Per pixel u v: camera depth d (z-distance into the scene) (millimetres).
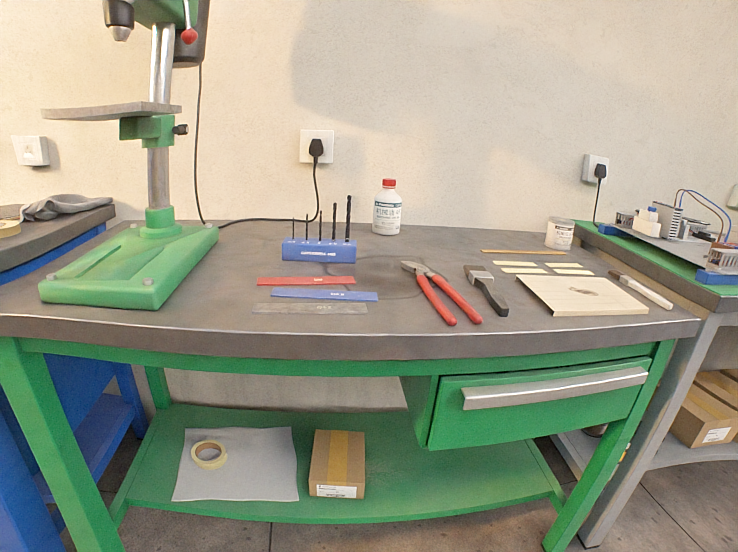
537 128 1054
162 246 667
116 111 439
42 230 682
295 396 1276
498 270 766
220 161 1000
